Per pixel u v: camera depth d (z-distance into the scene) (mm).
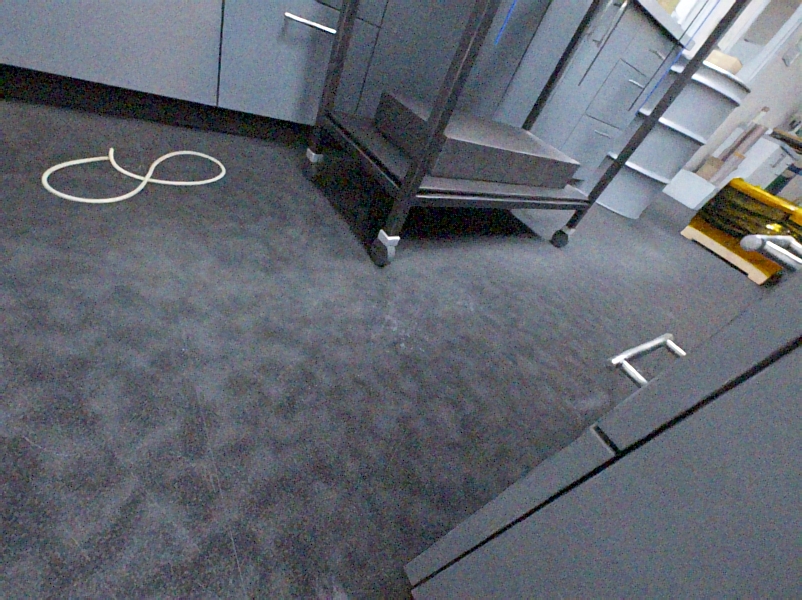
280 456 507
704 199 4068
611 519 196
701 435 161
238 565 405
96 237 676
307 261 853
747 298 2083
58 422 442
